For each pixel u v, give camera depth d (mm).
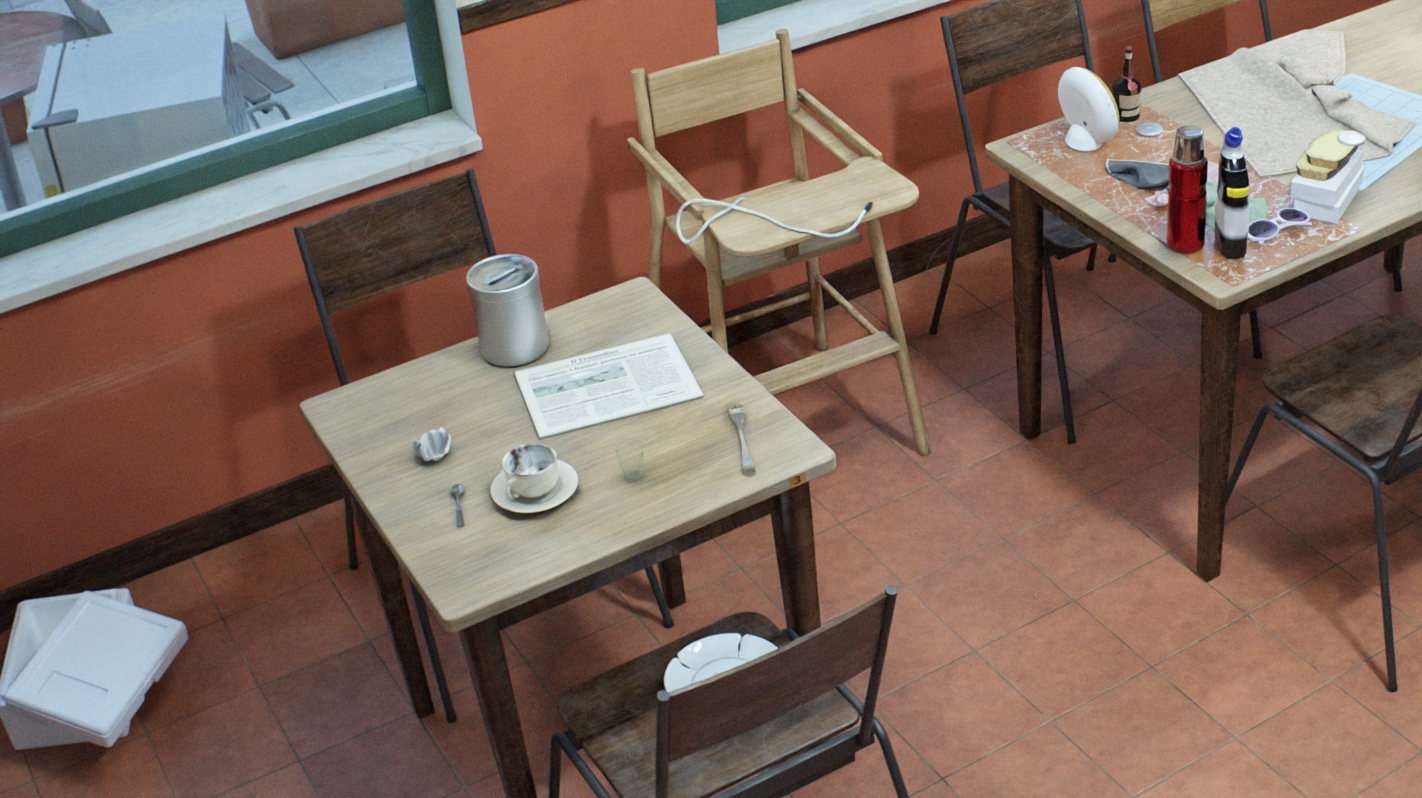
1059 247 4294
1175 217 3666
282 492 4146
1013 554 4100
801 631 3361
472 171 3817
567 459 3166
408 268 3784
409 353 4219
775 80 4247
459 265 3840
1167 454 4392
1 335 3593
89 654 3550
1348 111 4138
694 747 2702
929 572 4052
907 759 3590
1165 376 4653
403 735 3623
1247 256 3691
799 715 3061
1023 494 4273
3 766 3496
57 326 3664
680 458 3169
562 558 2951
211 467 4017
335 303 3698
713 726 2686
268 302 3948
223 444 4014
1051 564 4071
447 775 3536
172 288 3795
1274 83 4289
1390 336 3971
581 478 3123
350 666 3786
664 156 4425
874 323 4859
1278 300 4932
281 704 3685
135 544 3961
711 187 4544
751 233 3808
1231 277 3628
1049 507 4234
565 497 3056
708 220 3840
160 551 4007
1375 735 3627
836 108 4673
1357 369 3872
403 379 3362
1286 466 4348
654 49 4288
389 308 4140
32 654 3681
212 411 3966
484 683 2967
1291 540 4127
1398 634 3868
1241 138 3599
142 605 3925
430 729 3639
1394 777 3532
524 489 3035
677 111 4143
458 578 2907
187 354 3875
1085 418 4512
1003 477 4326
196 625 3877
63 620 3600
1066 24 4601
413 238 3780
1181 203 3644
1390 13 4633
